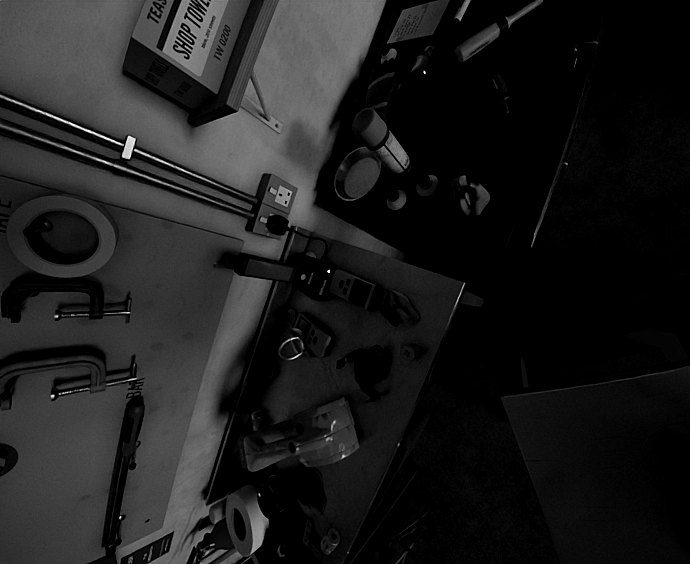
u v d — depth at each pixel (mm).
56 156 320
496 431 987
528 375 796
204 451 695
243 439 564
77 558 462
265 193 543
